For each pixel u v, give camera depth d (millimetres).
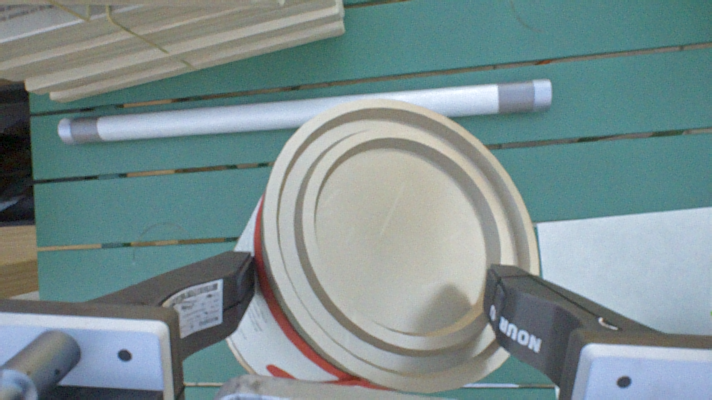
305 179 163
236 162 435
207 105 439
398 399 75
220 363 437
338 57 419
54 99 449
